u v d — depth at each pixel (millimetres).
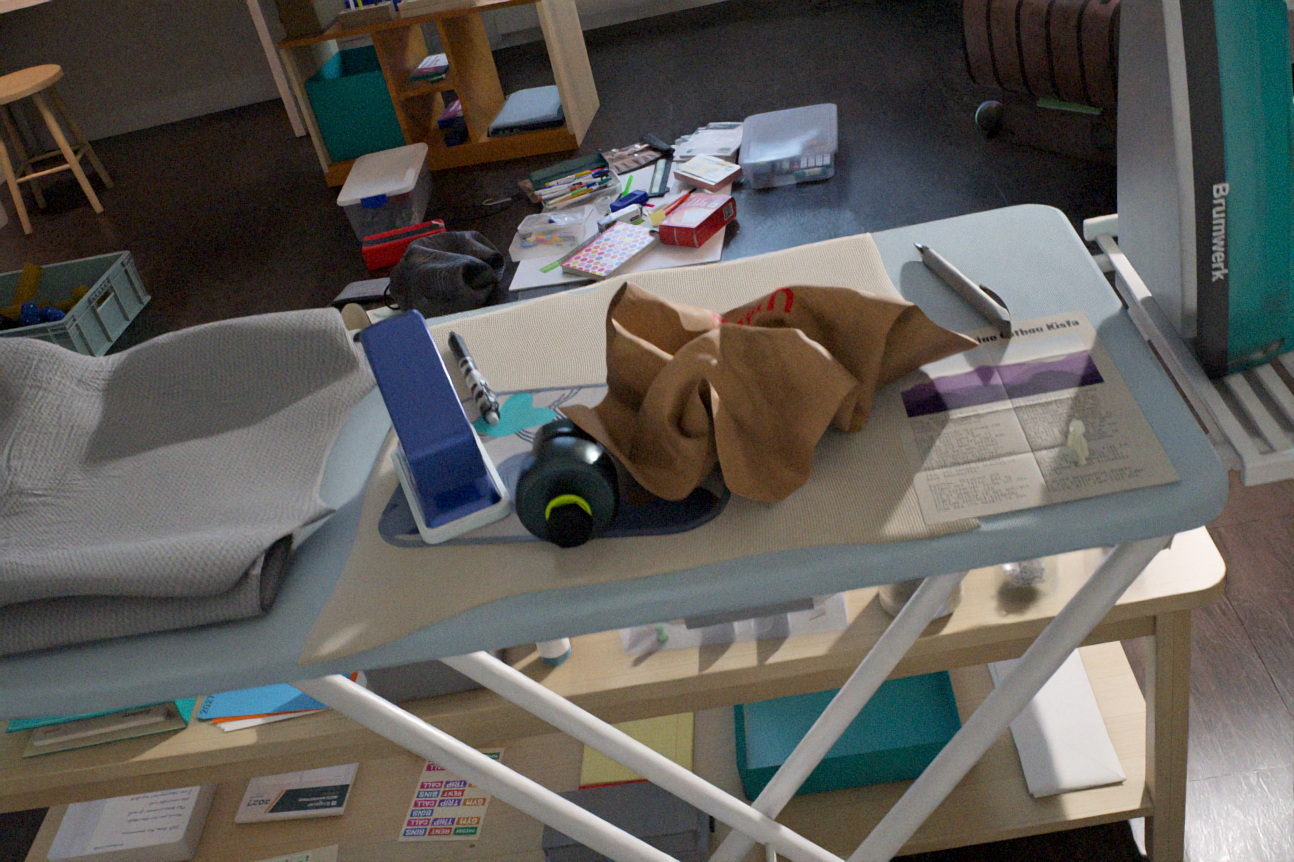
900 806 886
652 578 659
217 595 695
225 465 817
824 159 3329
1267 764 1558
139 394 895
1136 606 1207
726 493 701
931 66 3782
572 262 3100
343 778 1688
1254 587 1806
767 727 1619
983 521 642
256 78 4928
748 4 4691
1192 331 707
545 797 914
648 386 727
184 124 4945
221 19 4812
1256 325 717
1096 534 631
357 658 669
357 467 807
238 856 1619
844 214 3077
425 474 700
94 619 701
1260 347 719
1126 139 746
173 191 4288
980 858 1537
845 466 702
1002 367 749
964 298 825
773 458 711
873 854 903
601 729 1010
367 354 721
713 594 648
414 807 1630
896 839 892
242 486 795
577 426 708
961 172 3138
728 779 1565
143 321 3425
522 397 831
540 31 4844
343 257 3498
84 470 836
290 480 791
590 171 3541
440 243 3136
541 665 1303
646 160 3580
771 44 4252
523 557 694
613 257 3078
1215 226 680
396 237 3399
